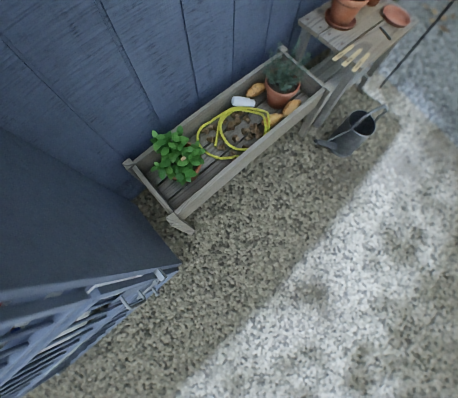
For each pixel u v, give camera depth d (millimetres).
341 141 1191
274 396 1010
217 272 1151
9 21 328
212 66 852
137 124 813
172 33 612
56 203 440
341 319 1094
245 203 1237
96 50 498
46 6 354
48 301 282
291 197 1244
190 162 729
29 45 384
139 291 673
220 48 800
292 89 914
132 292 635
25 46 379
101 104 632
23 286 228
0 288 198
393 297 1118
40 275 265
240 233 1199
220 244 1189
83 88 551
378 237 1194
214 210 1227
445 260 1155
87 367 1032
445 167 1289
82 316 911
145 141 925
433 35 1576
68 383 1007
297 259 1169
